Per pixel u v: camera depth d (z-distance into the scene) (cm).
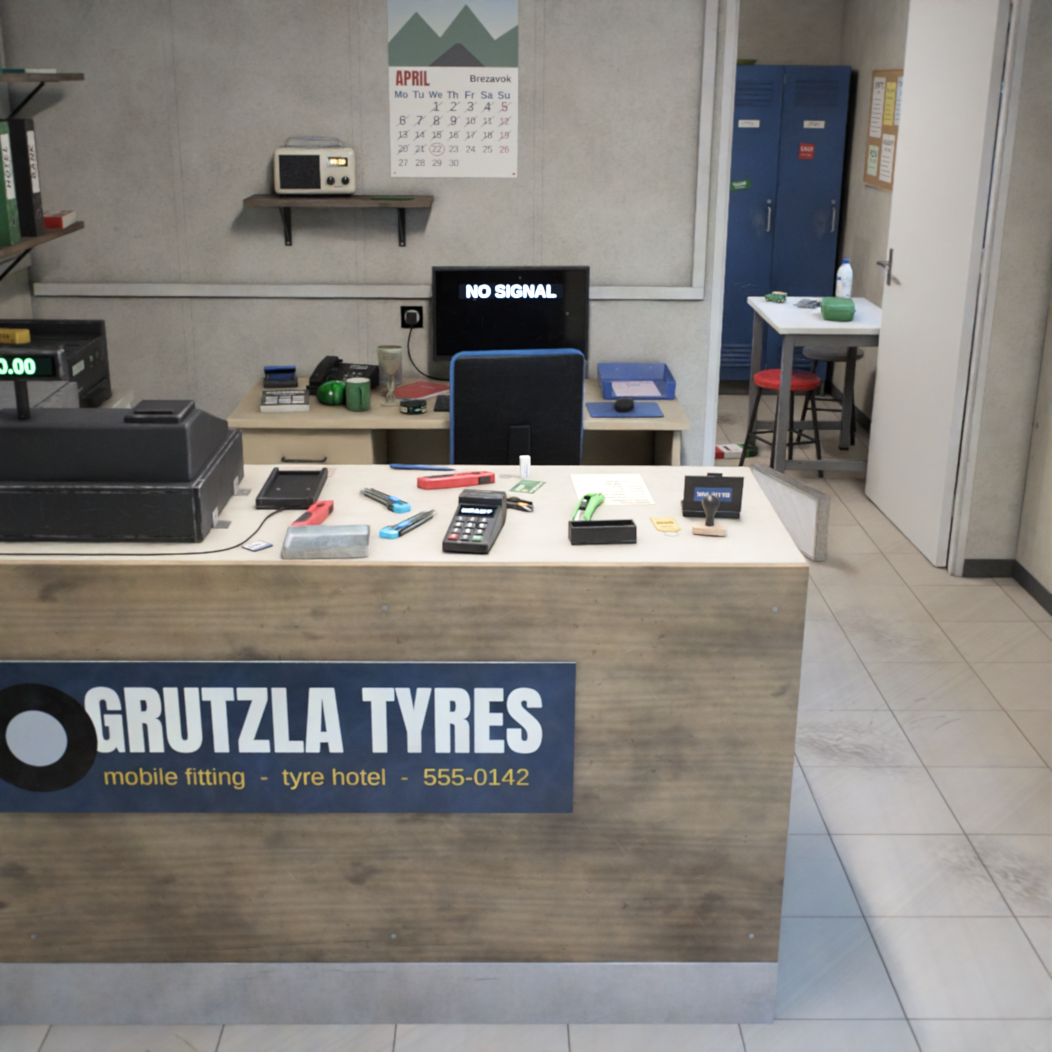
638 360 464.7
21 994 255.3
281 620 231.9
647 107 438.1
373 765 240.1
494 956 254.2
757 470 536.3
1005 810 335.6
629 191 446.5
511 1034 256.1
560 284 439.1
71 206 446.0
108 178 443.2
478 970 254.8
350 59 432.2
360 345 461.7
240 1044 252.8
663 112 438.6
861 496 584.5
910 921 291.2
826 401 753.5
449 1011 257.7
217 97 435.5
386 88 435.3
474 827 245.3
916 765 357.2
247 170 442.9
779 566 229.8
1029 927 289.5
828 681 406.1
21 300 446.8
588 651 234.4
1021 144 443.1
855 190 717.0
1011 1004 265.5
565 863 247.9
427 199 431.7
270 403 417.8
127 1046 252.1
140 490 235.3
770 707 238.2
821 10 743.6
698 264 452.6
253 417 409.7
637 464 468.4
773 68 705.1
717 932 253.0
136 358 462.4
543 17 428.8
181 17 427.7
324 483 271.8
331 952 253.5
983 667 416.6
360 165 442.7
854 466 585.9
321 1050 251.5
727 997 257.4
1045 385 463.4
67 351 378.7
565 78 434.9
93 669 233.5
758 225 730.8
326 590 230.2
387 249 451.6
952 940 285.0
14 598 230.0
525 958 254.4
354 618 231.9
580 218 449.1
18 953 252.7
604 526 238.5
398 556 232.8
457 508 244.5
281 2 426.6
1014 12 432.0
